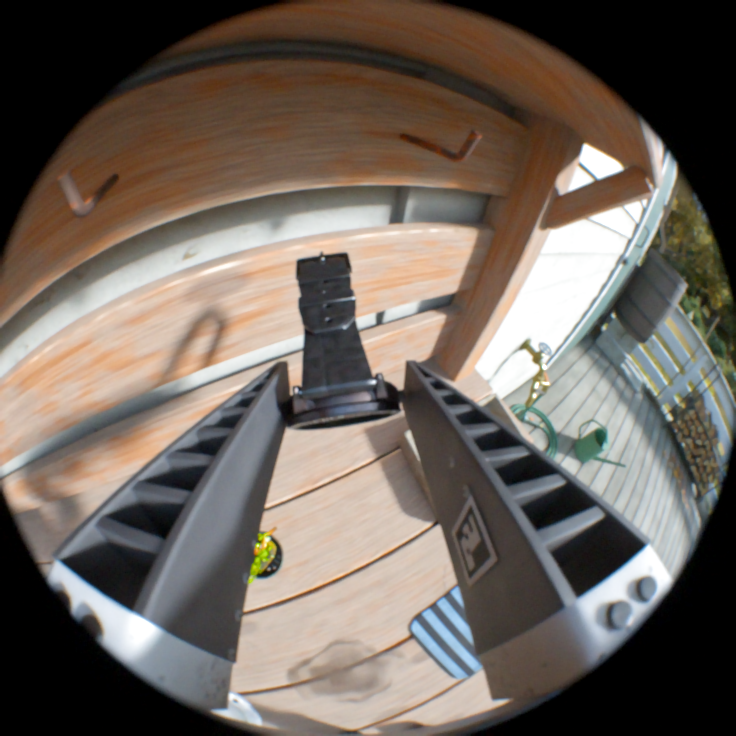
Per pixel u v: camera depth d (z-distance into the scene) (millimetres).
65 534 167
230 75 60
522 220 217
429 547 271
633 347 1692
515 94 100
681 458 1253
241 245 184
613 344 1881
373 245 200
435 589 238
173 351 174
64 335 103
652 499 1047
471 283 311
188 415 233
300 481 310
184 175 94
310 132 109
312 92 88
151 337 154
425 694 137
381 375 77
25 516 130
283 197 173
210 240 167
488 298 305
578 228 429
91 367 132
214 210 152
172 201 101
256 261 162
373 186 200
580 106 58
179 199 103
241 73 61
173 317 155
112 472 220
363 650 185
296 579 236
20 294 57
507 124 141
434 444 67
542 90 68
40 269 63
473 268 289
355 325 87
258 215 174
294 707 115
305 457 330
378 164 145
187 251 162
